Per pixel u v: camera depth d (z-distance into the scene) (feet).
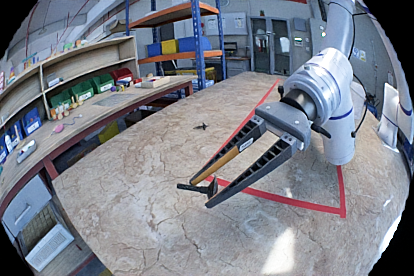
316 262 0.476
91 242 0.678
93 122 1.767
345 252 0.420
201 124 1.927
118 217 0.883
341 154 0.865
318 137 1.505
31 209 0.950
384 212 0.413
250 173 0.611
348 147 0.811
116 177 1.220
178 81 3.053
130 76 3.936
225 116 2.079
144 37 15.186
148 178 1.206
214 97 2.806
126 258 0.634
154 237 0.776
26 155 1.071
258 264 0.586
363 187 0.768
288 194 0.953
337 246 0.494
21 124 1.804
